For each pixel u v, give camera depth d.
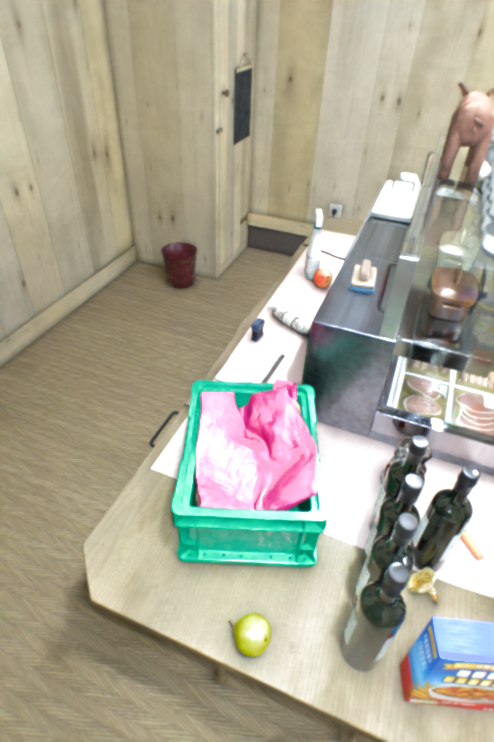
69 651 1.495
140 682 1.436
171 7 2.452
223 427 1.028
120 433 2.213
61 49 2.391
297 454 1.015
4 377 2.492
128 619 0.906
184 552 0.980
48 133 2.457
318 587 0.958
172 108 2.766
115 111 2.898
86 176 2.811
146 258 3.517
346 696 0.813
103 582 0.952
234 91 2.842
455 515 0.862
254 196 3.555
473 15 2.483
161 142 2.920
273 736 1.344
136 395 2.417
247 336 1.625
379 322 1.116
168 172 3.024
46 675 1.442
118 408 2.340
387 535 0.827
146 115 2.853
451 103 2.746
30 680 1.431
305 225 3.481
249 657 0.855
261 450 1.071
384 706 0.804
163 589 0.945
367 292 1.216
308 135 3.151
